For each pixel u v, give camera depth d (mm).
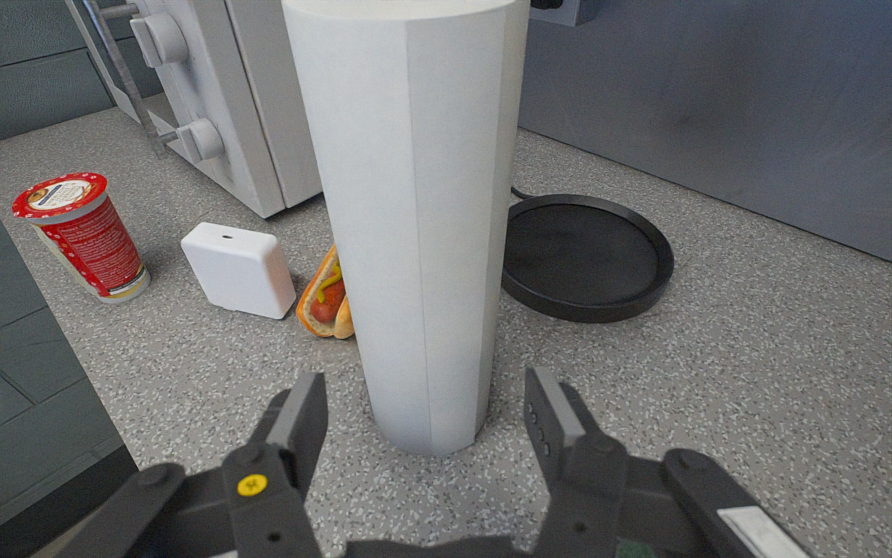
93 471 1127
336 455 329
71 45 726
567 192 568
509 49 155
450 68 145
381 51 140
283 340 407
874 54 394
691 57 492
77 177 407
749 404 350
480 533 289
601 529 78
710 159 530
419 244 192
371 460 325
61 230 378
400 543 84
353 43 140
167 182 609
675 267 464
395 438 322
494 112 162
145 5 439
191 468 324
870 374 367
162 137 526
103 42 447
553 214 508
